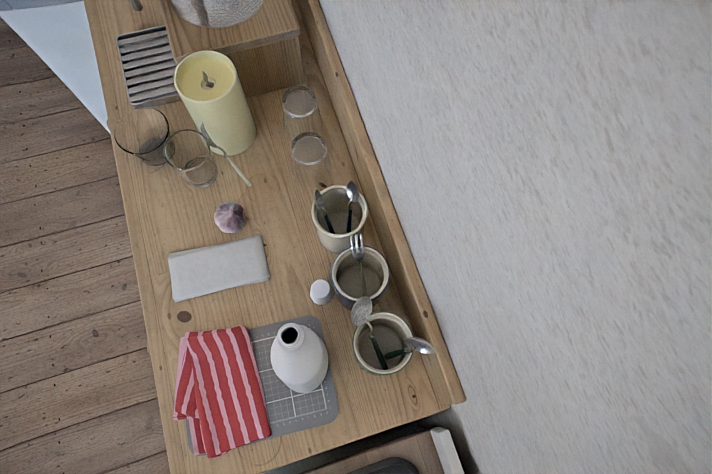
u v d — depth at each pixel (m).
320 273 0.835
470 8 0.337
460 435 0.771
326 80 0.936
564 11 0.244
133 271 1.759
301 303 0.818
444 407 0.766
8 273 1.754
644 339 0.257
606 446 0.330
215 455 0.732
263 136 0.922
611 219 0.254
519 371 0.442
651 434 0.278
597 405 0.324
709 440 0.239
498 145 0.353
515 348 0.435
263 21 0.822
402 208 0.704
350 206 0.784
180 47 0.804
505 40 0.305
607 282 0.273
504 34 0.304
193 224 0.863
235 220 0.829
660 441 0.273
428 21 0.416
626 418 0.296
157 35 0.966
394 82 0.564
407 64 0.501
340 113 0.884
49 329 1.691
